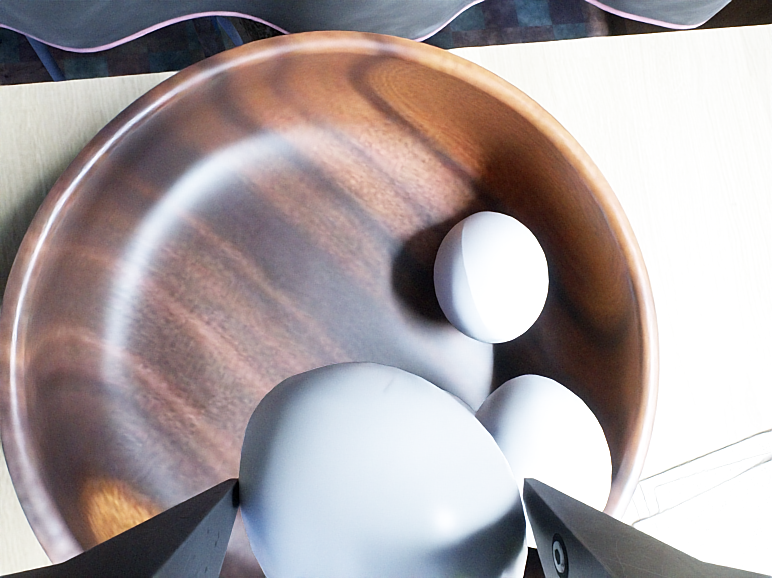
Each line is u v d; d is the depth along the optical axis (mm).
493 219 265
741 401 342
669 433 332
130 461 269
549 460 196
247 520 112
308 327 296
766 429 342
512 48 345
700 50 365
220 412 285
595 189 230
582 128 346
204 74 214
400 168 312
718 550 324
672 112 357
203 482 280
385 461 100
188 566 89
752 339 348
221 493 110
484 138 283
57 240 211
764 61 372
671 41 363
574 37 1261
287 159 303
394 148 309
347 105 290
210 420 284
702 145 358
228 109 268
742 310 349
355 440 103
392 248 308
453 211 315
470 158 302
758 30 374
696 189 353
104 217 259
